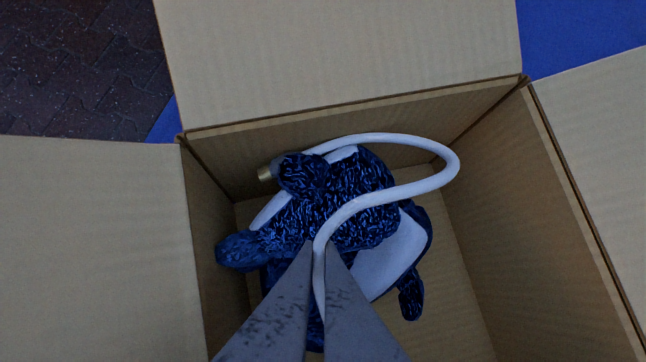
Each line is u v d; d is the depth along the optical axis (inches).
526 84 7.88
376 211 8.02
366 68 7.01
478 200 10.57
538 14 16.11
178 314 5.55
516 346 10.18
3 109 42.81
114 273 5.20
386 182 8.24
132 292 5.26
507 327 10.43
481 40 7.39
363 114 7.54
